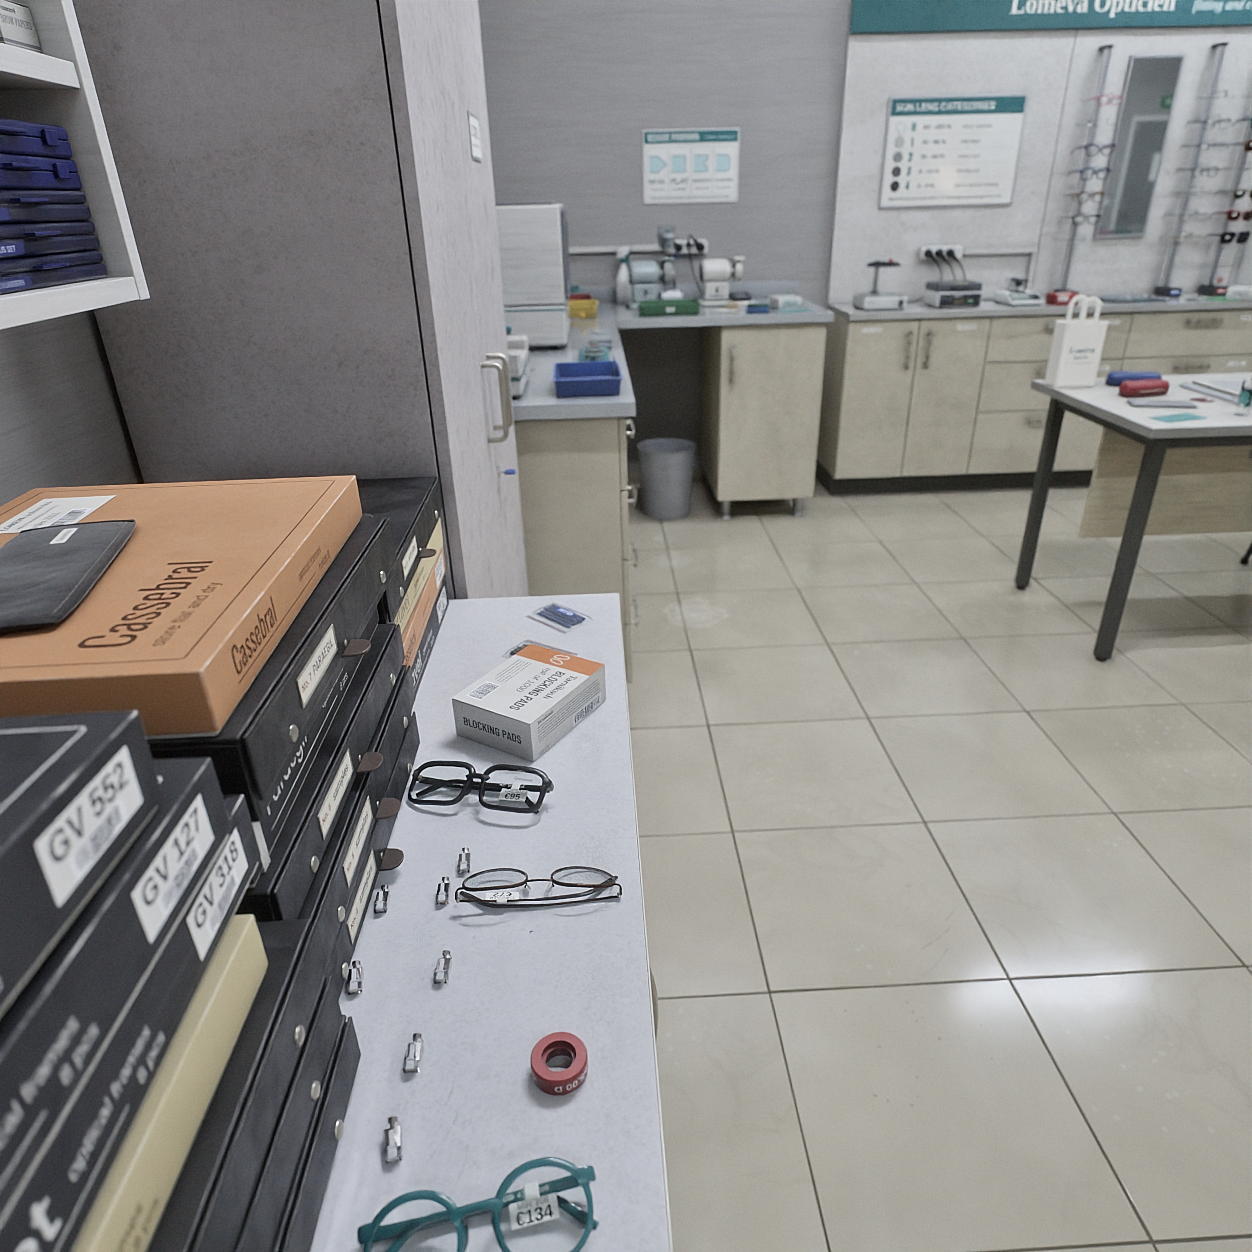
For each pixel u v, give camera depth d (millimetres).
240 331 1030
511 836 743
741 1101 1409
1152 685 2551
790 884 1850
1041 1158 1315
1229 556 3421
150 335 1028
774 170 3877
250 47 903
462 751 860
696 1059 1480
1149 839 1950
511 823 759
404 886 692
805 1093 1419
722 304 3798
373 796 667
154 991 348
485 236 1586
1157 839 1949
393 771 749
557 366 2303
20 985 270
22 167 628
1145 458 2407
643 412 4346
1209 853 1905
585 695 900
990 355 3904
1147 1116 1370
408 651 901
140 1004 337
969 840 1962
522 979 606
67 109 697
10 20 643
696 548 3639
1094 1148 1326
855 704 2496
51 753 315
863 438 4052
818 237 4012
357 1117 517
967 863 1895
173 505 663
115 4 882
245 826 444
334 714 642
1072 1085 1420
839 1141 1346
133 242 755
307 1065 456
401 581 858
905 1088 1423
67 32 674
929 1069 1452
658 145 3807
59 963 288
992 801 2085
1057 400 2863
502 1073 541
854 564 3440
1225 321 3883
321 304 1021
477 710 852
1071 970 1629
